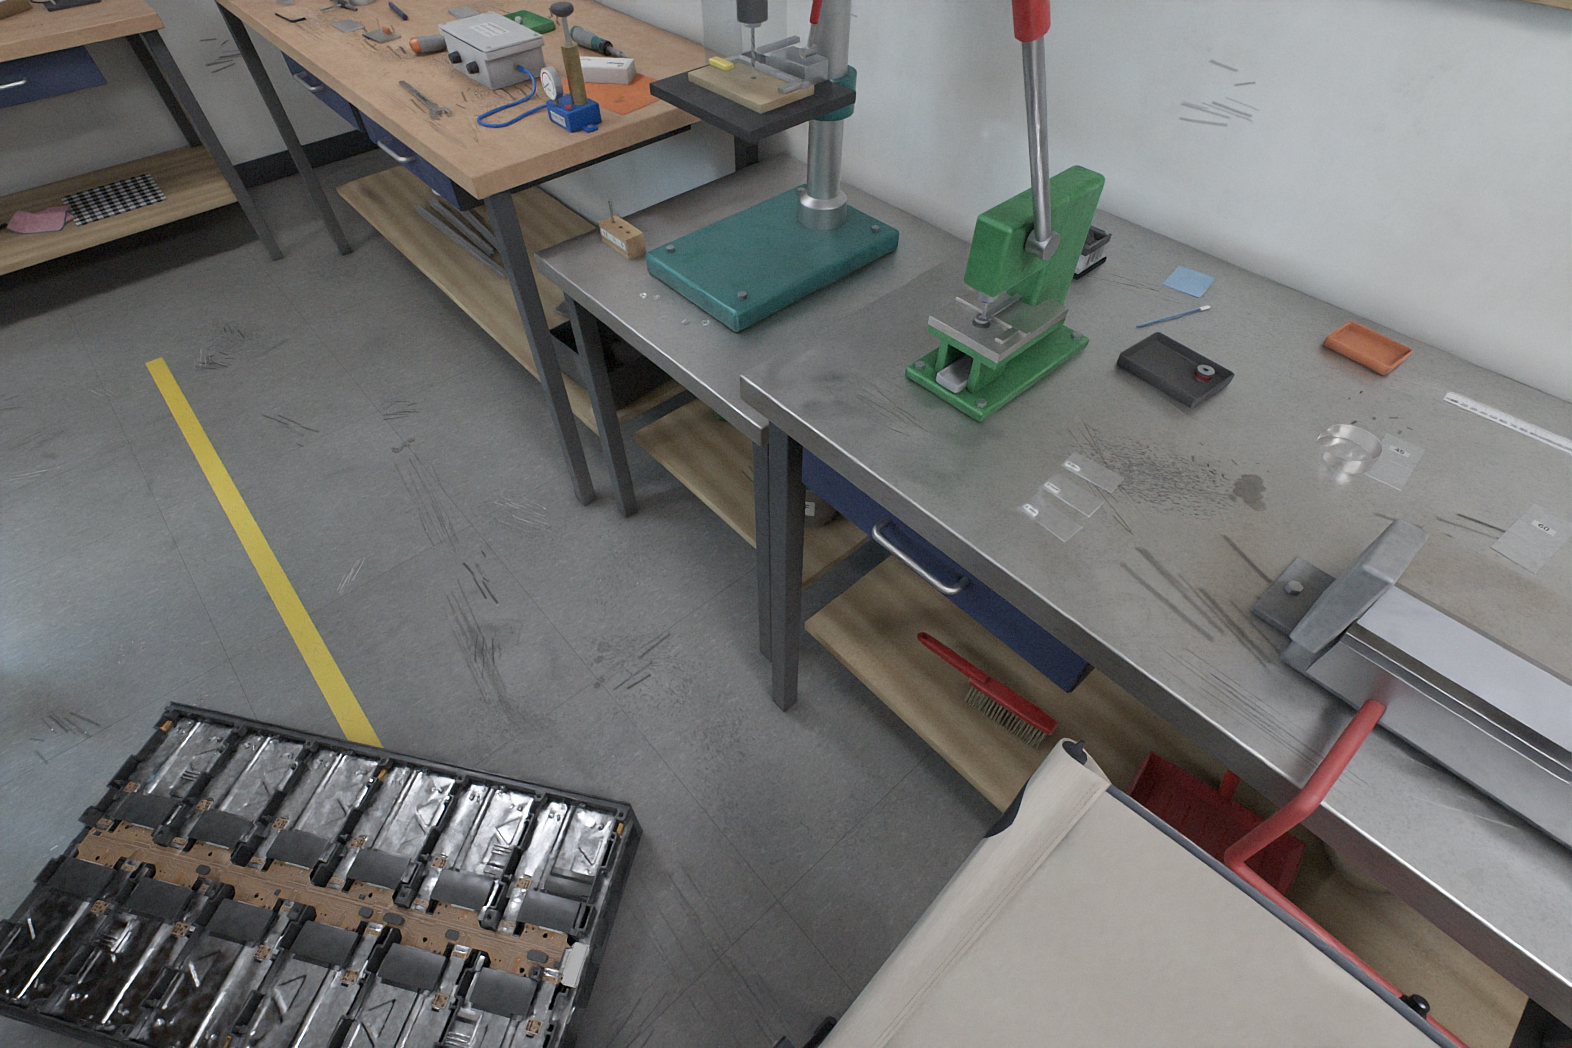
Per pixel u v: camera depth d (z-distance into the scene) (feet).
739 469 5.764
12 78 6.903
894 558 5.189
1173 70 3.300
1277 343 3.122
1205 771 4.192
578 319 4.868
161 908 4.022
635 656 5.547
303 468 6.861
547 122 4.653
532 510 6.497
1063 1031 1.923
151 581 6.043
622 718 5.228
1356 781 1.927
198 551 6.240
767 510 4.177
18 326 8.362
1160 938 1.734
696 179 6.467
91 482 6.773
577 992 3.833
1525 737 1.760
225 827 4.295
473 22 5.135
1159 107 3.420
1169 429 2.790
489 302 7.272
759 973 4.216
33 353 8.035
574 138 4.497
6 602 5.924
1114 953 1.807
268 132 10.240
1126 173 3.684
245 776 4.523
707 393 3.769
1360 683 1.951
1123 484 2.611
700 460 5.832
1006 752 4.275
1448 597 2.017
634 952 4.291
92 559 6.197
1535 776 1.735
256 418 7.315
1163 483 2.612
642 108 4.778
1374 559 1.797
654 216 4.864
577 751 5.075
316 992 3.792
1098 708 4.445
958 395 2.854
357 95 4.993
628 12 5.987
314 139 10.640
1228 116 3.233
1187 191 3.515
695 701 5.306
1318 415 2.831
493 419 7.269
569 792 4.388
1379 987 1.486
